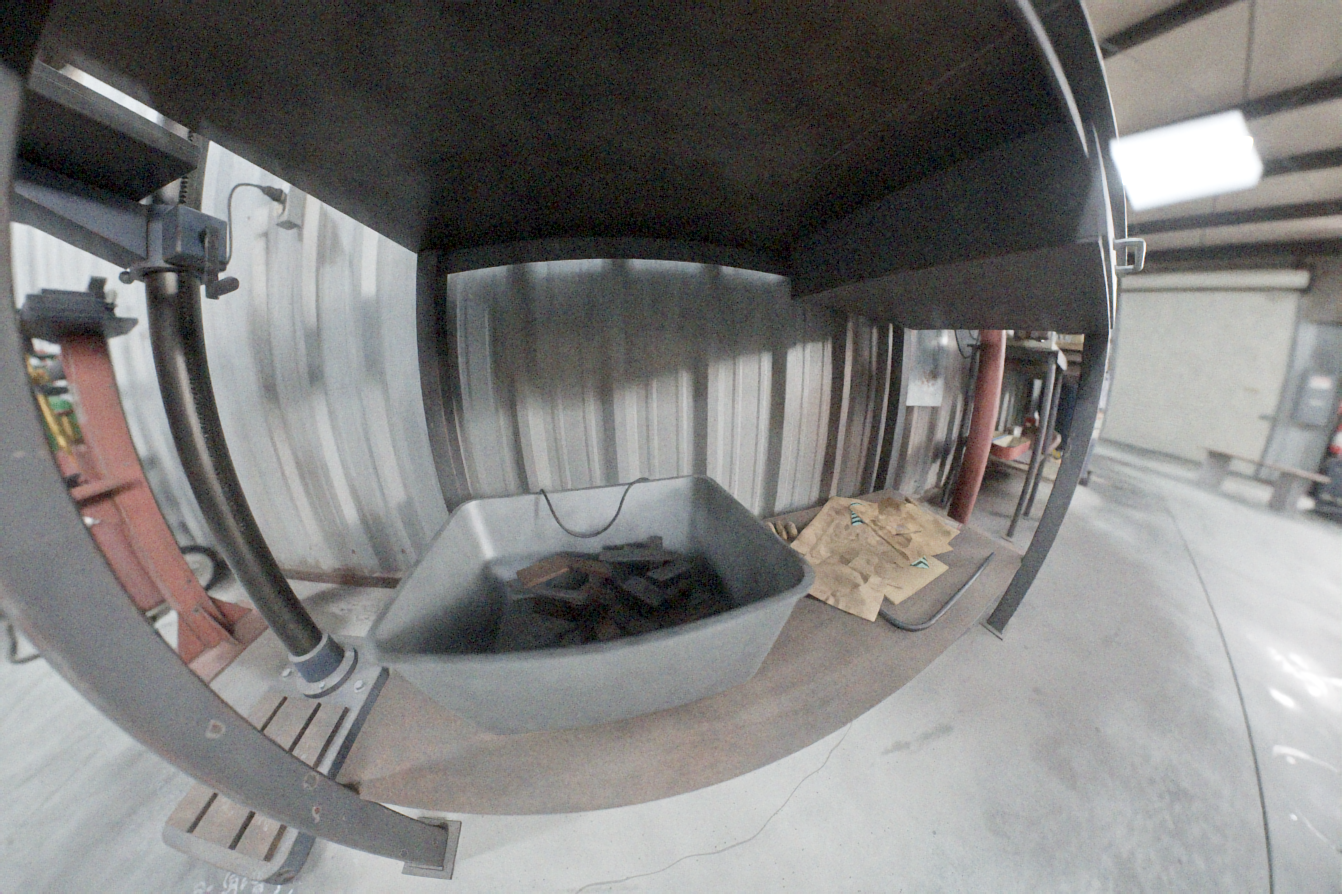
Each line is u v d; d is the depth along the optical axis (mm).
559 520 406
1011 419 1456
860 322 797
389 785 96
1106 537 525
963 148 141
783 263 597
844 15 63
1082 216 79
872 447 938
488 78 102
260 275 244
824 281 445
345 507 482
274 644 233
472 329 526
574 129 190
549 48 92
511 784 147
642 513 484
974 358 871
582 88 138
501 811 119
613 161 256
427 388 429
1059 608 379
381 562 566
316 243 305
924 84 94
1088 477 1091
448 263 404
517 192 283
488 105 129
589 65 115
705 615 320
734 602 390
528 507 417
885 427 837
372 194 173
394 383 489
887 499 750
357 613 437
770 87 141
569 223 409
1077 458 284
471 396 563
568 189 304
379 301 424
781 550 298
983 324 423
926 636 309
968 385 917
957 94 89
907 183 231
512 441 620
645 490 480
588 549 461
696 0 68
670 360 677
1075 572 458
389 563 575
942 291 315
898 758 248
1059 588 436
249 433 325
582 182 293
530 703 182
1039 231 118
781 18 76
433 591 231
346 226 328
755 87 144
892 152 188
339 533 501
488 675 154
